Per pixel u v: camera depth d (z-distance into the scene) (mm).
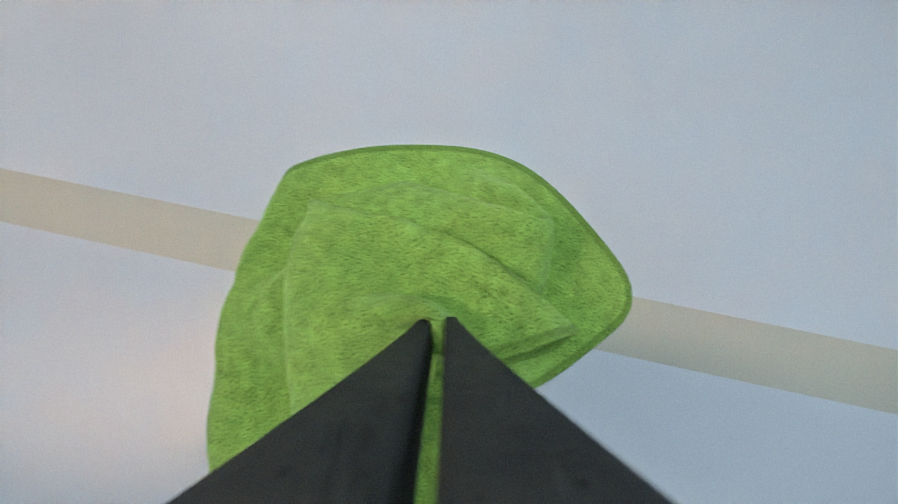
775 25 200
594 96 184
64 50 196
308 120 180
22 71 191
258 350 129
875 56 192
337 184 160
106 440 132
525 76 189
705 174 168
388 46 196
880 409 134
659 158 171
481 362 66
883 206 162
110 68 192
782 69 189
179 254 156
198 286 152
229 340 130
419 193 138
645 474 128
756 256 155
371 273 113
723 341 143
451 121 179
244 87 187
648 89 185
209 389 138
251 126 179
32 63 193
